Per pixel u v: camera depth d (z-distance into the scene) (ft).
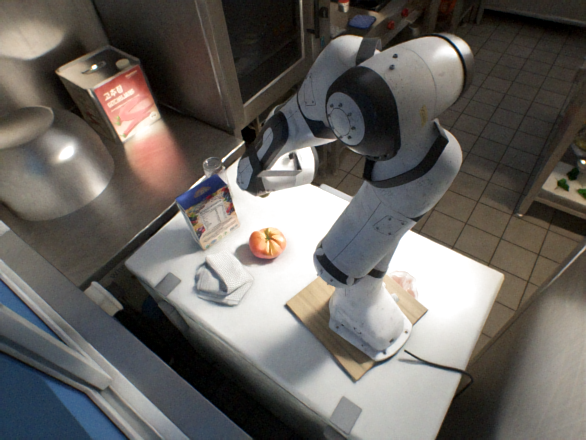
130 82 4.717
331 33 6.358
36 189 3.967
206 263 3.673
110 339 2.808
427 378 2.950
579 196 6.645
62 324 2.848
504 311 6.133
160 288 3.598
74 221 4.236
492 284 3.405
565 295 2.476
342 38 1.738
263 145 2.302
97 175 4.398
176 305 3.601
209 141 4.946
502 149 8.461
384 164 1.727
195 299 3.521
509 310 6.137
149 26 4.567
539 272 6.520
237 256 3.788
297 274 3.611
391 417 2.799
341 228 2.197
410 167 1.609
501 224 7.199
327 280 2.287
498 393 2.851
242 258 3.769
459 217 7.371
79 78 4.572
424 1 8.342
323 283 3.490
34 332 1.861
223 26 4.075
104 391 2.521
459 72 1.560
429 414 2.794
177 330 5.694
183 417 2.441
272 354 3.151
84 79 4.549
